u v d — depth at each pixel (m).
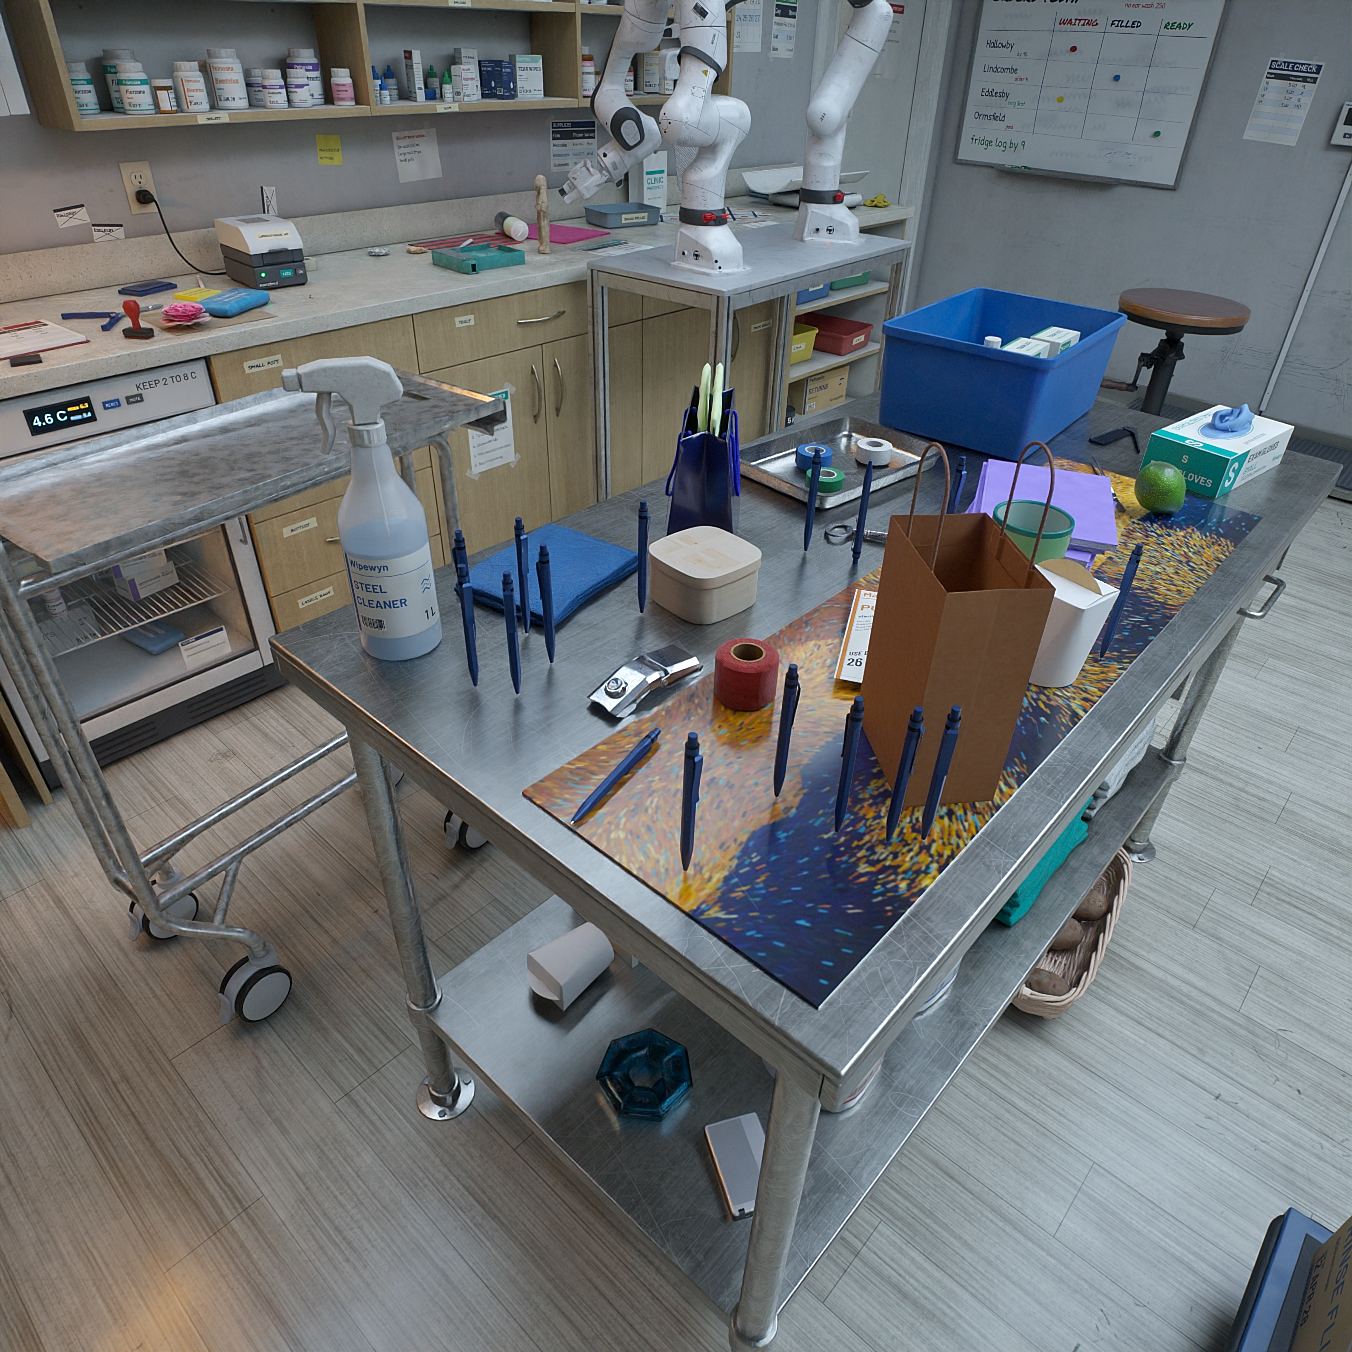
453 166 2.775
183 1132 1.446
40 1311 1.231
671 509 1.119
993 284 4.793
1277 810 2.142
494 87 2.675
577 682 0.942
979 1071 1.577
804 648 1.000
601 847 0.749
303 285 2.257
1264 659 2.678
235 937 1.541
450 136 2.728
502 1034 1.322
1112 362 4.557
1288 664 2.660
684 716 0.895
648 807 0.790
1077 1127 1.498
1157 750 1.900
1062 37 4.100
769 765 0.839
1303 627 2.835
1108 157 4.180
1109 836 1.689
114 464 1.344
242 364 1.963
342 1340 1.221
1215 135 3.886
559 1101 1.241
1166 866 1.986
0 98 1.729
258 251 2.146
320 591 2.339
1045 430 1.497
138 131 2.143
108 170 2.131
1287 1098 1.546
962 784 0.792
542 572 0.896
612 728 0.882
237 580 2.173
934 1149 1.463
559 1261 1.312
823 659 0.984
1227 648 1.702
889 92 4.316
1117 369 4.555
